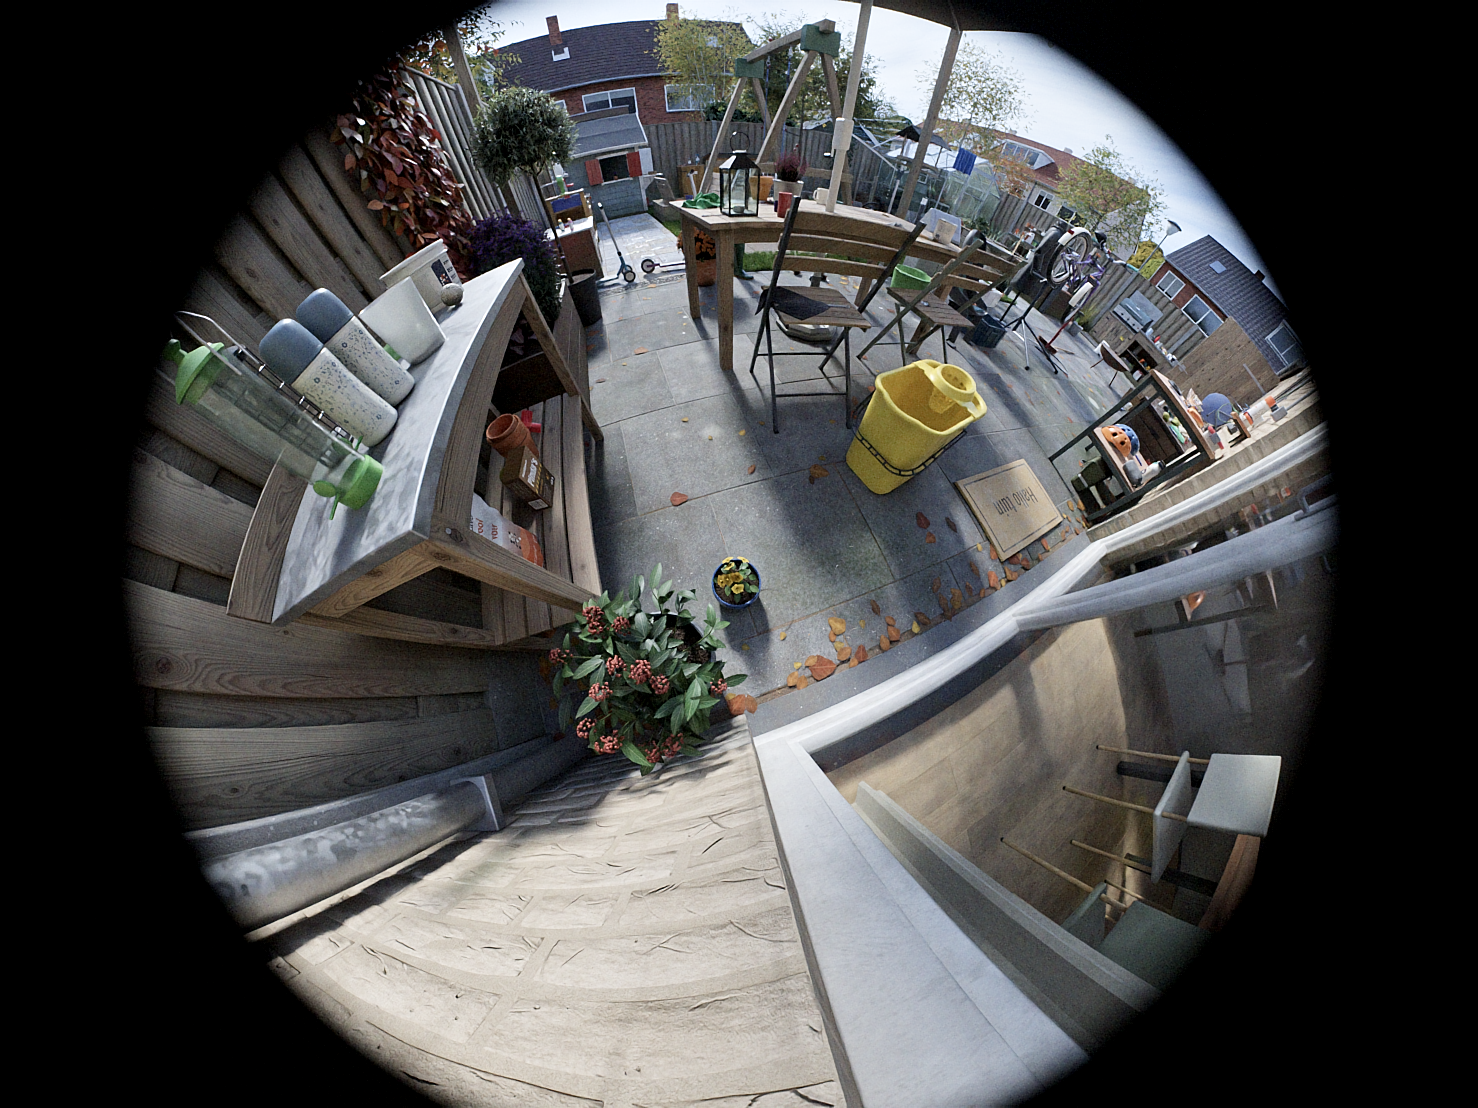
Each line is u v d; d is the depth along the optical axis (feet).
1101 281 6.808
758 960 0.308
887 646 3.028
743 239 2.567
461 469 0.967
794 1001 0.199
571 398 3.120
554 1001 0.190
